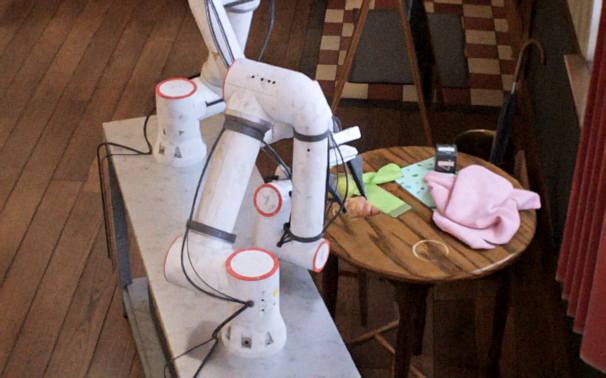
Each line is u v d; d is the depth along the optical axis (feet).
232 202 8.471
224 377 8.284
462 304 12.793
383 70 17.350
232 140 8.467
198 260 8.369
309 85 8.387
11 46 18.067
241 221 9.903
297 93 8.327
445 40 18.224
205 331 8.706
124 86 16.931
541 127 14.508
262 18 18.871
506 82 17.114
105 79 17.116
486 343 12.243
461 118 16.205
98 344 12.192
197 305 8.962
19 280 13.085
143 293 12.148
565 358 11.357
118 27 18.601
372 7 19.265
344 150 9.355
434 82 15.724
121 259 12.073
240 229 9.805
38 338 12.250
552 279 12.536
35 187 14.692
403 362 10.002
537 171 14.341
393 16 18.945
